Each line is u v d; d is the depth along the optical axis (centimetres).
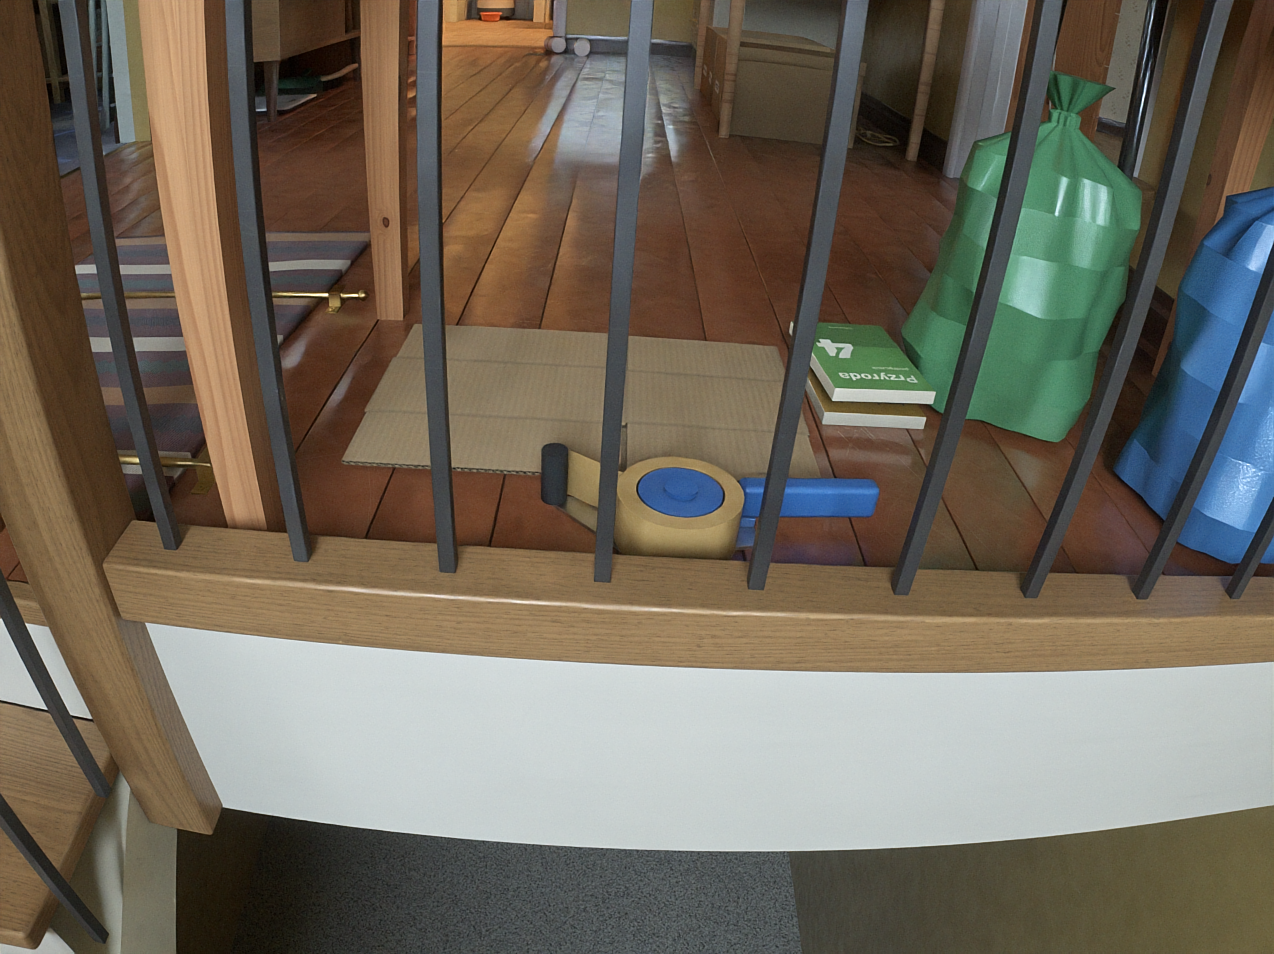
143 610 59.1
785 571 62.7
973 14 198.6
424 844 352.2
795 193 184.1
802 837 80.3
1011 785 76.7
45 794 63.6
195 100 46.8
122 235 140.2
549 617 58.8
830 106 42.3
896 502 82.3
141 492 72.4
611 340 49.7
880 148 248.5
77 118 40.5
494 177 177.3
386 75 91.6
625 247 46.5
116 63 204.4
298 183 169.9
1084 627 60.2
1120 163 127.2
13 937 52.2
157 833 77.3
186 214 51.3
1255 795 82.7
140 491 72.5
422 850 349.4
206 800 75.0
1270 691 71.1
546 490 76.4
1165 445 77.8
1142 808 81.5
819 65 227.8
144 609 59.1
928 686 67.7
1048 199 80.5
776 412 94.3
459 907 327.7
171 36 44.2
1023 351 86.0
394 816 78.4
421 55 40.2
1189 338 74.0
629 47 40.2
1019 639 60.7
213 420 60.8
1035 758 74.3
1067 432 93.6
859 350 100.7
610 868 351.1
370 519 73.9
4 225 41.4
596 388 95.8
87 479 54.5
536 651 60.7
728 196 177.5
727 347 107.9
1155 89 123.5
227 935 291.4
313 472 79.3
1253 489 69.9
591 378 97.8
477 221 149.0
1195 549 76.4
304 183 169.9
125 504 60.4
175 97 46.6
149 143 215.0
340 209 153.2
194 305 55.3
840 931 275.1
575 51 410.5
